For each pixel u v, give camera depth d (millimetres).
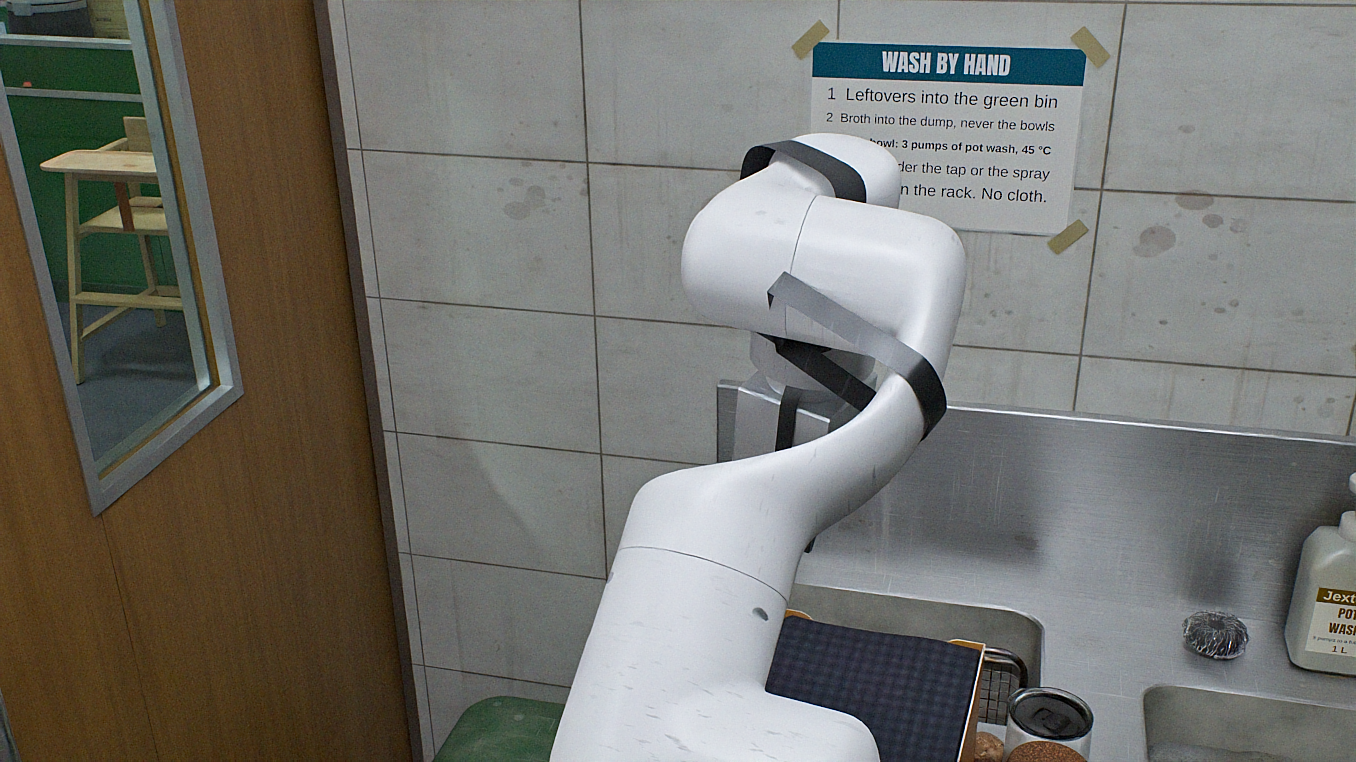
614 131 1608
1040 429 1607
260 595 1640
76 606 1296
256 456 1604
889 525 1715
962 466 1654
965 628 1699
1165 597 1660
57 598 1267
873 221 656
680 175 1611
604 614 607
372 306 1801
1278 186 1444
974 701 1261
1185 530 1615
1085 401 1603
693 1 1518
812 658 1317
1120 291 1536
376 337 1820
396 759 2102
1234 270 1493
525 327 1755
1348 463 1530
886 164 725
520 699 1919
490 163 1667
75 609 1295
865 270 646
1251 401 1552
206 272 1478
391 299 1788
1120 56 1429
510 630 1981
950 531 1697
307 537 1748
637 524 619
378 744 2029
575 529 1873
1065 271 1542
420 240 1739
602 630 602
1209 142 1443
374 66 1651
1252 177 1447
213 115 1458
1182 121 1441
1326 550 1490
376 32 1632
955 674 1282
